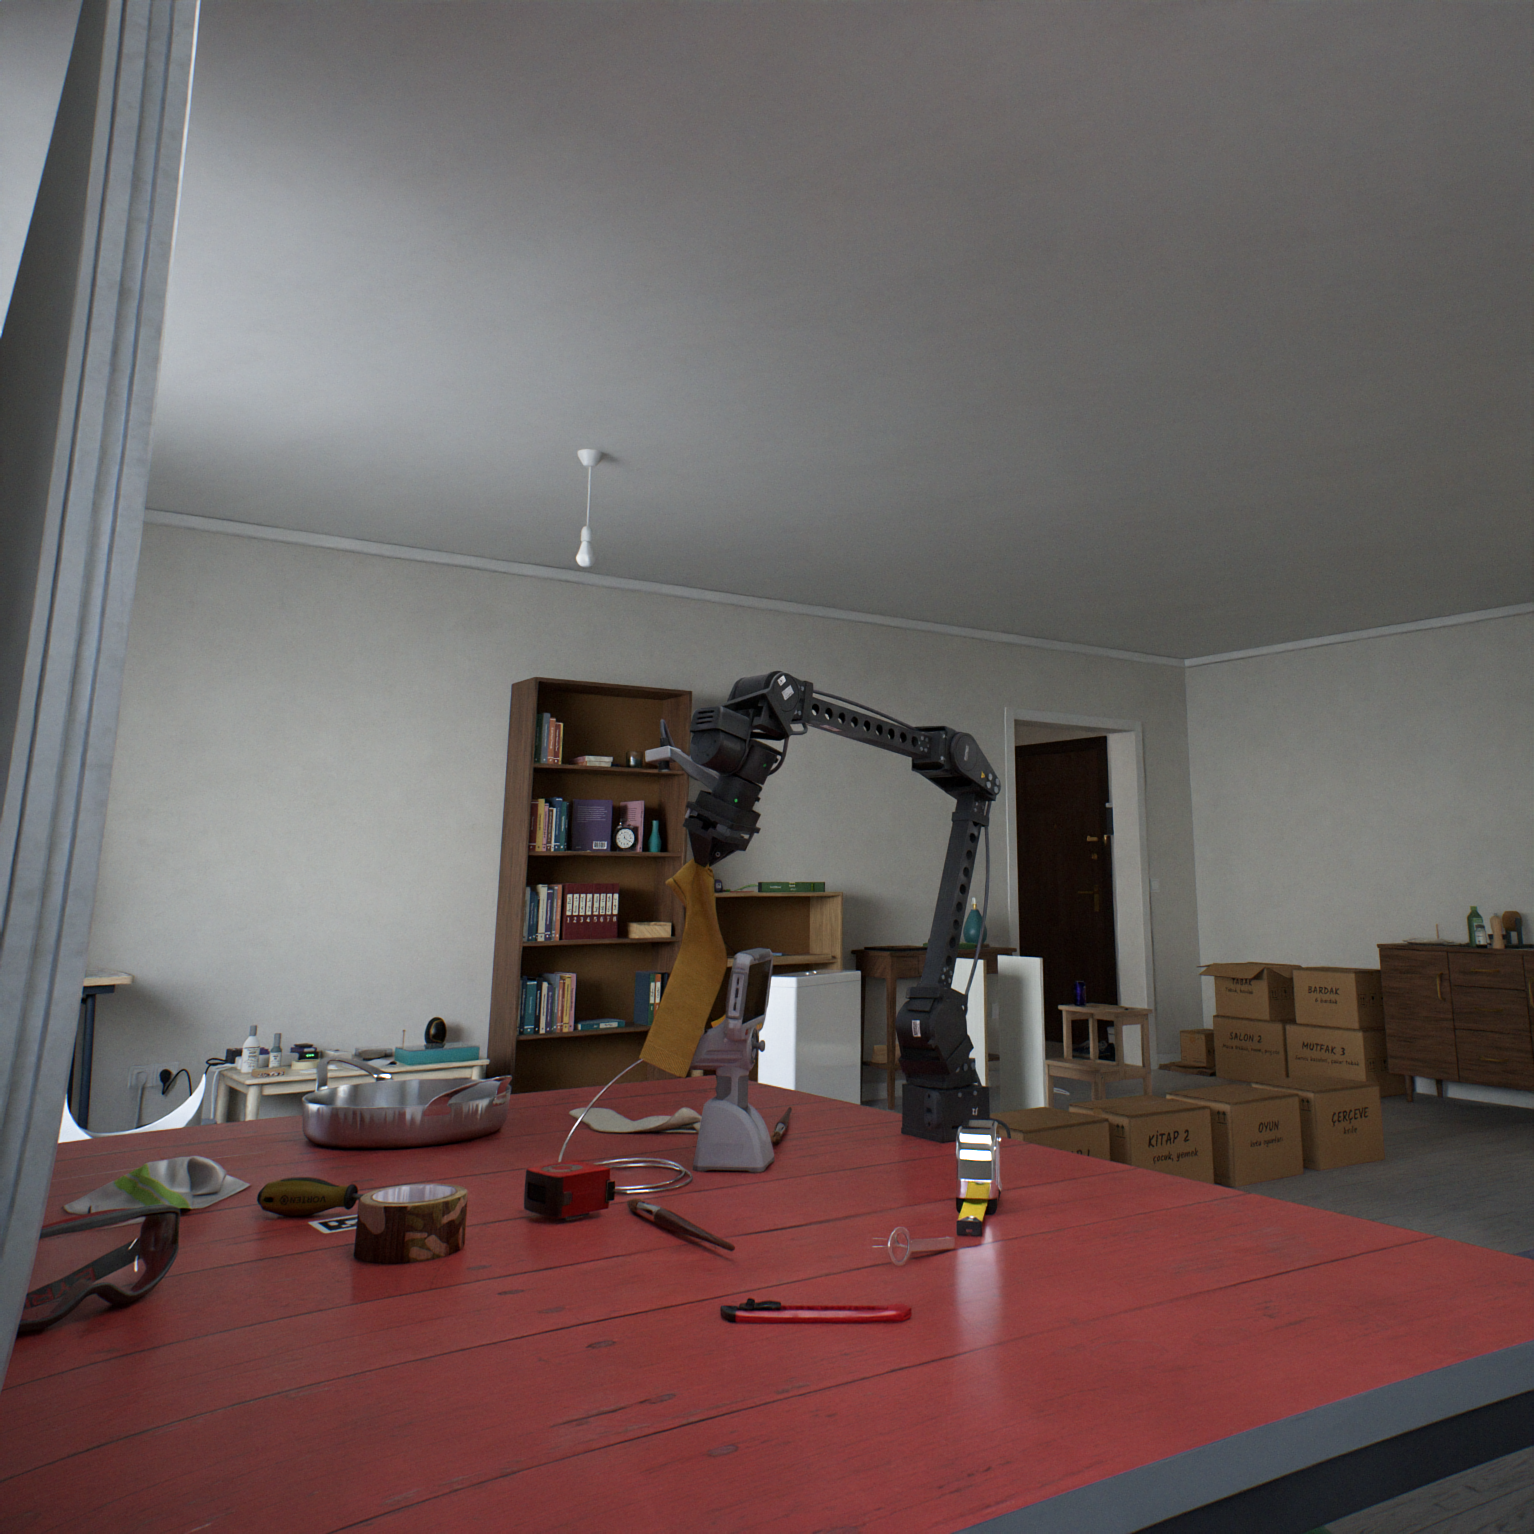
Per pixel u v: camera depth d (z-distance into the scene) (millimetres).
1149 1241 1377
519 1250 1344
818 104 2690
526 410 4410
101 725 588
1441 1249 1359
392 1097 2113
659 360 3986
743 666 7170
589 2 2388
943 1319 1128
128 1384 1027
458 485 5237
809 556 6351
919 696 7848
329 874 5782
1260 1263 1300
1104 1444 881
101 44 647
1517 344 3886
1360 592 7130
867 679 7644
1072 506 5512
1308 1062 7594
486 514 5643
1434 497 5398
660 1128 1972
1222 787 8893
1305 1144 5503
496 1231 1419
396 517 5693
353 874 5839
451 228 3200
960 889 2069
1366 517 5687
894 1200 1551
